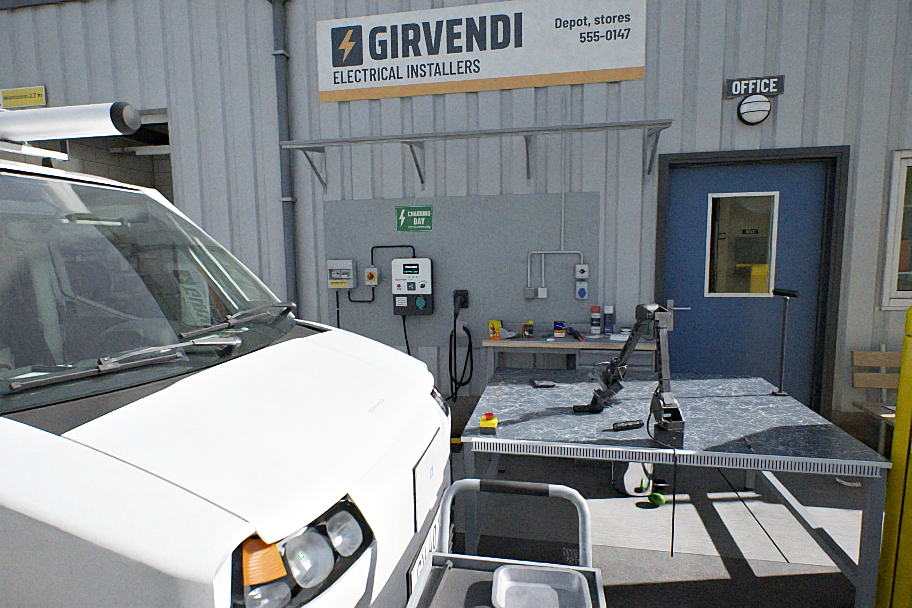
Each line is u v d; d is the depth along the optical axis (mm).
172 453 1120
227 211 4279
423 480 1570
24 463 983
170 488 1022
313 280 4204
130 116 2237
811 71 3390
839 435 2148
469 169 3884
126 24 4259
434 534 1721
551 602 1032
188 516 975
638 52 3548
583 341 3420
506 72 3728
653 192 3651
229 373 1551
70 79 4441
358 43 3907
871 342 3498
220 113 4191
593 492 3187
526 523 2842
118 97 4374
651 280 3718
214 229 4320
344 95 3974
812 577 2347
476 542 2290
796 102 3407
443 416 2068
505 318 3939
